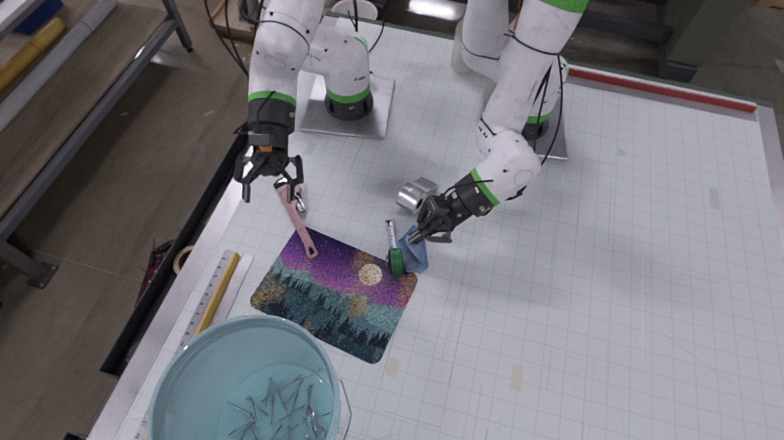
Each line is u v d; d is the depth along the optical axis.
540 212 1.298
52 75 2.390
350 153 1.382
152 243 2.226
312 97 1.474
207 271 1.175
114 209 2.314
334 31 1.257
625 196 1.335
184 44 2.859
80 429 1.806
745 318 1.158
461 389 1.049
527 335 1.118
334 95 1.364
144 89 2.736
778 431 1.025
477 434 1.003
